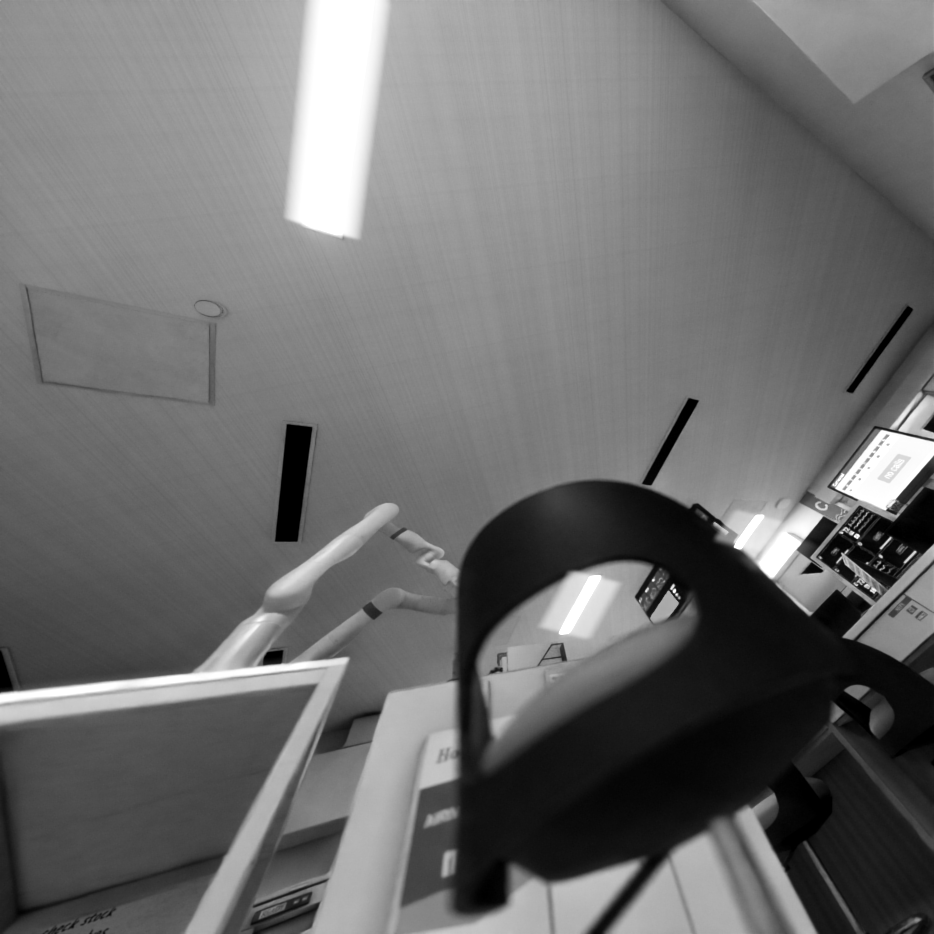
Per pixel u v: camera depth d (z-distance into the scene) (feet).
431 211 5.122
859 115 5.830
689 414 8.744
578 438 8.003
